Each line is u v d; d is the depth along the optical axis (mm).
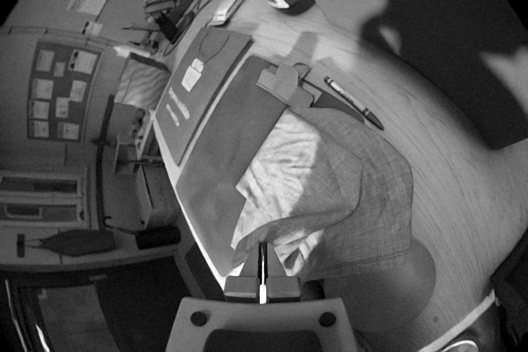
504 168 65
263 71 236
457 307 81
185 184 356
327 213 138
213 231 297
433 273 102
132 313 1135
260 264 92
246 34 261
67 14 409
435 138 122
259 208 237
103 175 1761
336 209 146
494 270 59
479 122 78
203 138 324
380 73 153
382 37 127
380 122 153
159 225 1745
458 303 82
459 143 104
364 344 132
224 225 281
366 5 97
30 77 473
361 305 152
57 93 883
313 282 186
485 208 82
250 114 257
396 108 146
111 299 1082
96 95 1286
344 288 165
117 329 896
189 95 352
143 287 1426
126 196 1849
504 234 58
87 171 1574
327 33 187
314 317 52
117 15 831
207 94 311
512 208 54
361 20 126
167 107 423
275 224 119
